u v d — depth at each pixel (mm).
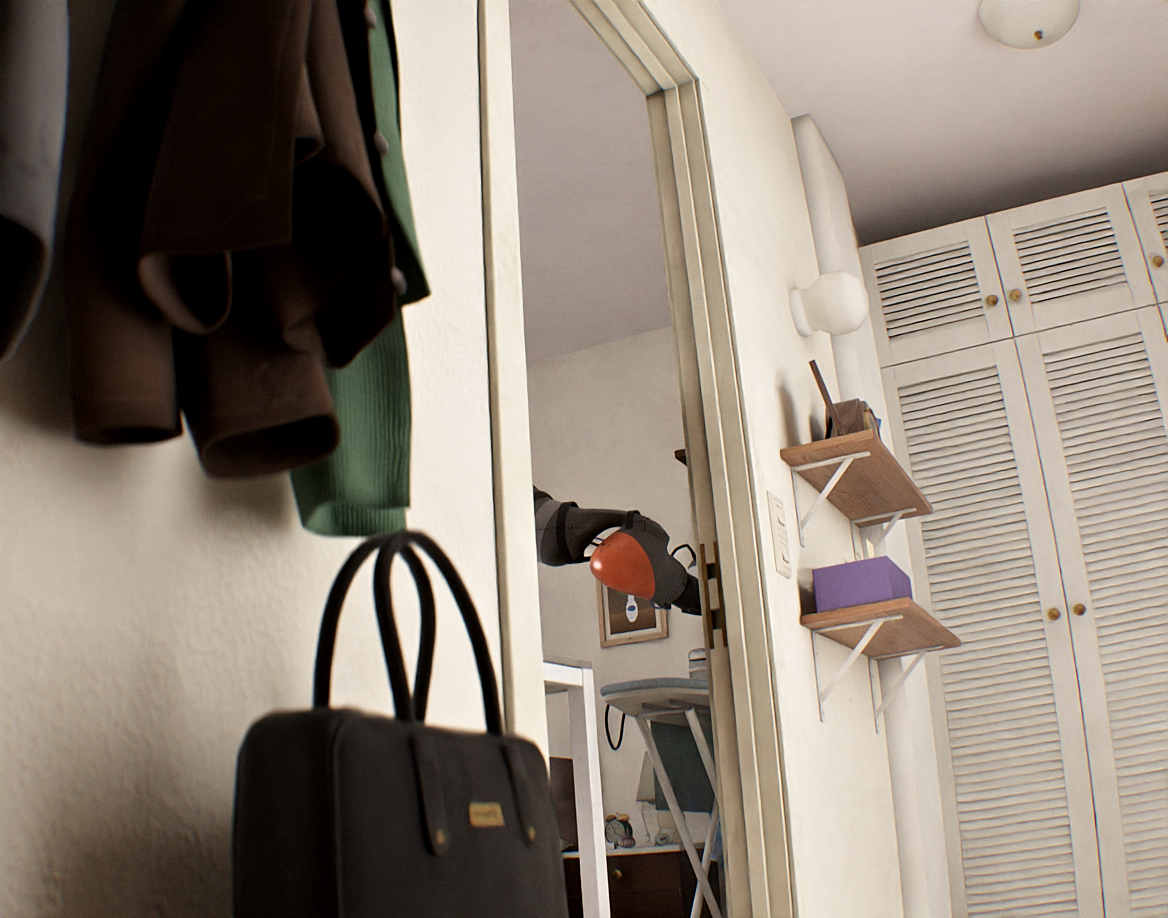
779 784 1808
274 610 823
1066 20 2644
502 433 1182
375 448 809
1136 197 3151
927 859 2528
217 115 643
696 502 2017
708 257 2144
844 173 3489
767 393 2239
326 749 608
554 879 774
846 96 3101
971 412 3232
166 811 678
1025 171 3496
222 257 710
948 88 3068
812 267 2960
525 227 3698
